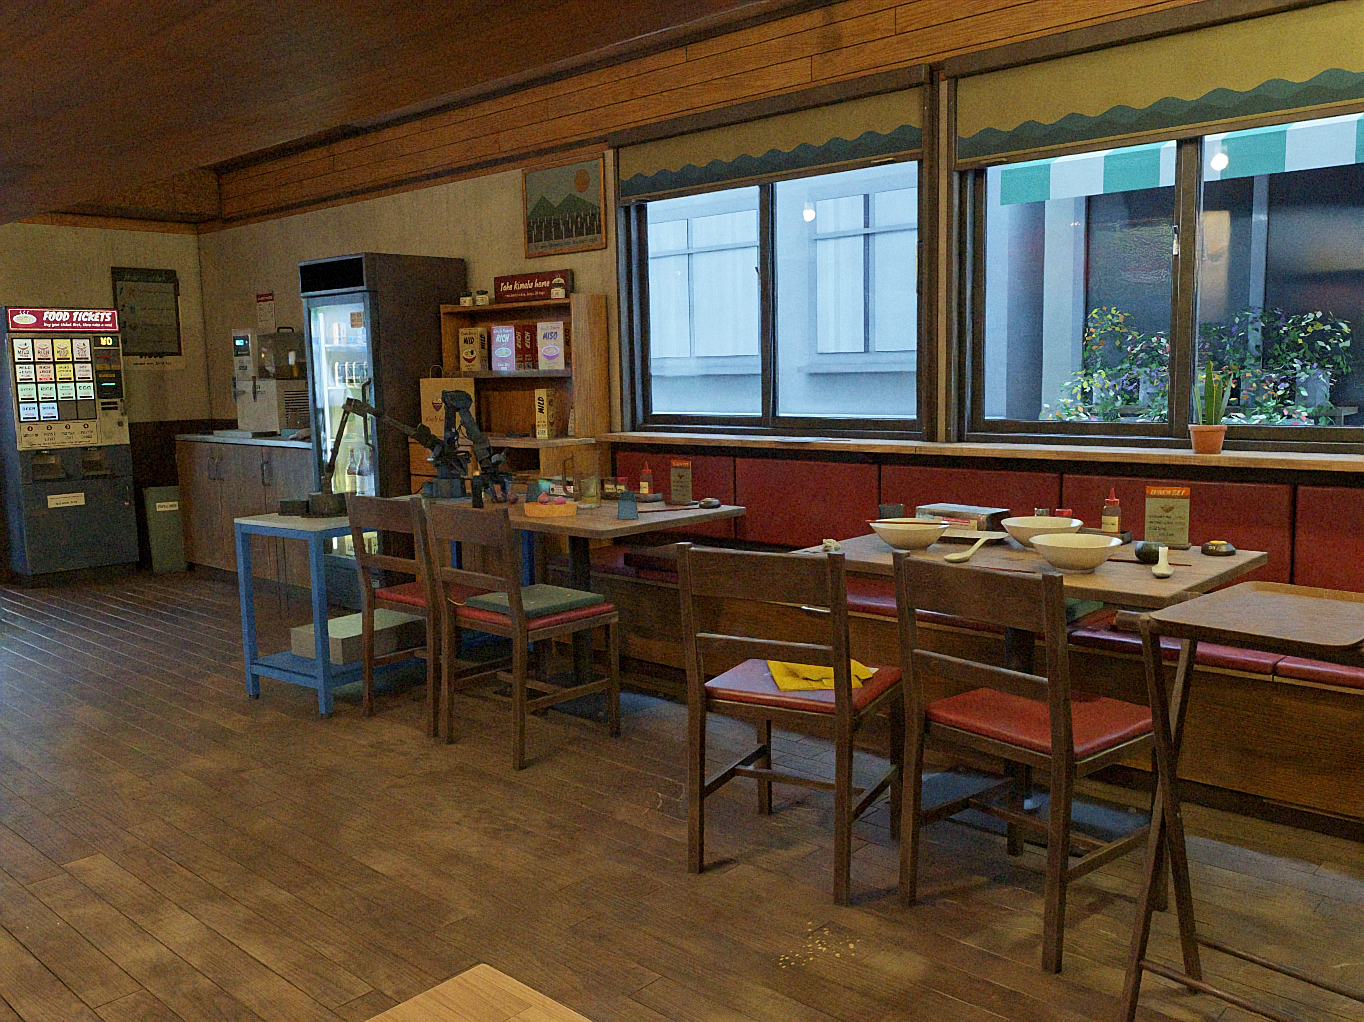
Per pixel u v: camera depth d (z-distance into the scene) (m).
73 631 5.499
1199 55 3.259
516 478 5.031
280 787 3.359
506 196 5.405
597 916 2.526
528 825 3.039
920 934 2.416
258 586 6.432
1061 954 2.251
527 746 3.676
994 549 3.040
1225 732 2.989
